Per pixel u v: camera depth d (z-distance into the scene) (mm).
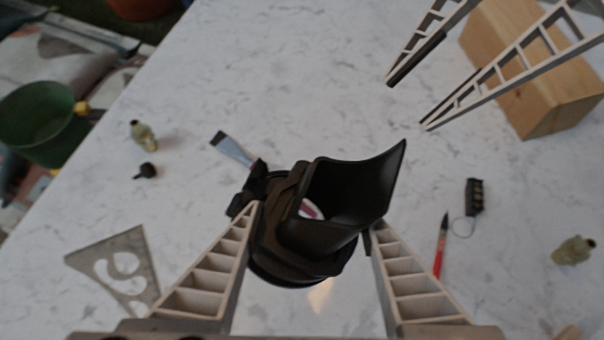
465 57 639
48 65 1169
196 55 645
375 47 651
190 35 666
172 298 111
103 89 1129
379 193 147
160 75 626
